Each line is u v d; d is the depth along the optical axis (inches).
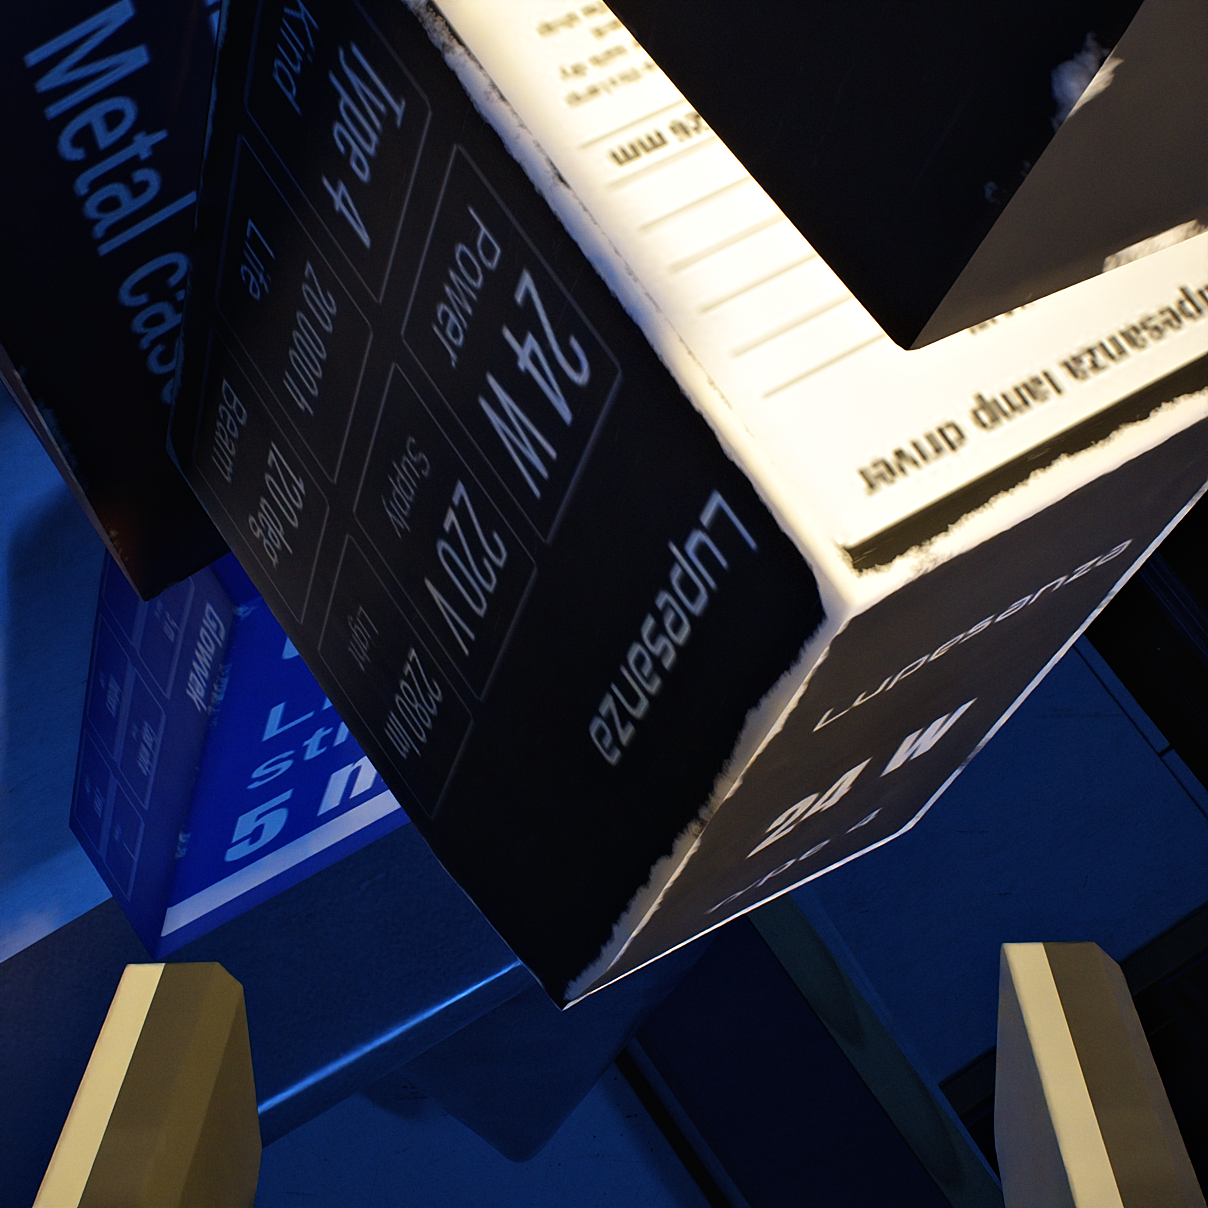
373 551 11.41
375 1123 80.64
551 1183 80.37
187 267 11.95
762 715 9.00
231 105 10.60
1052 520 8.81
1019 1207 7.77
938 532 8.32
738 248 8.65
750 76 4.51
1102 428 8.64
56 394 12.25
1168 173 4.38
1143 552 10.49
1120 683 106.68
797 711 9.04
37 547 17.62
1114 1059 7.30
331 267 10.42
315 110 9.91
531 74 8.81
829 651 8.56
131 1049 7.54
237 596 16.49
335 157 9.94
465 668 11.11
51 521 17.40
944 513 8.36
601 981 11.95
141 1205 6.81
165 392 12.88
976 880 102.90
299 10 9.67
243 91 10.43
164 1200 6.90
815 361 8.52
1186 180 4.48
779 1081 78.15
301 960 49.62
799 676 8.66
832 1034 79.59
